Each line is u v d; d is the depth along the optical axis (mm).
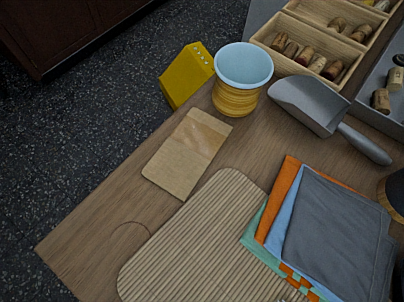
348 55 416
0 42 1218
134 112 1455
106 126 1408
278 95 390
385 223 313
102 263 289
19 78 1541
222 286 279
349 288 268
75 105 1465
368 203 325
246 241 290
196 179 335
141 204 322
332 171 351
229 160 354
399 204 301
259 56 335
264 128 380
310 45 447
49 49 1355
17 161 1296
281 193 319
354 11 461
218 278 282
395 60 442
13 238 1128
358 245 291
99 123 1415
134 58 1647
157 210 319
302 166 343
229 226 309
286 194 322
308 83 378
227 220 312
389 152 368
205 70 1261
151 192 329
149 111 1462
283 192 321
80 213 314
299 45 457
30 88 1510
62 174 1272
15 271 1070
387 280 288
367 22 461
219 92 342
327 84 374
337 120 355
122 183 333
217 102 359
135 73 1589
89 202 321
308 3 501
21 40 1211
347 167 355
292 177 335
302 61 413
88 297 274
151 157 352
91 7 1400
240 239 294
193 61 1302
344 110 360
